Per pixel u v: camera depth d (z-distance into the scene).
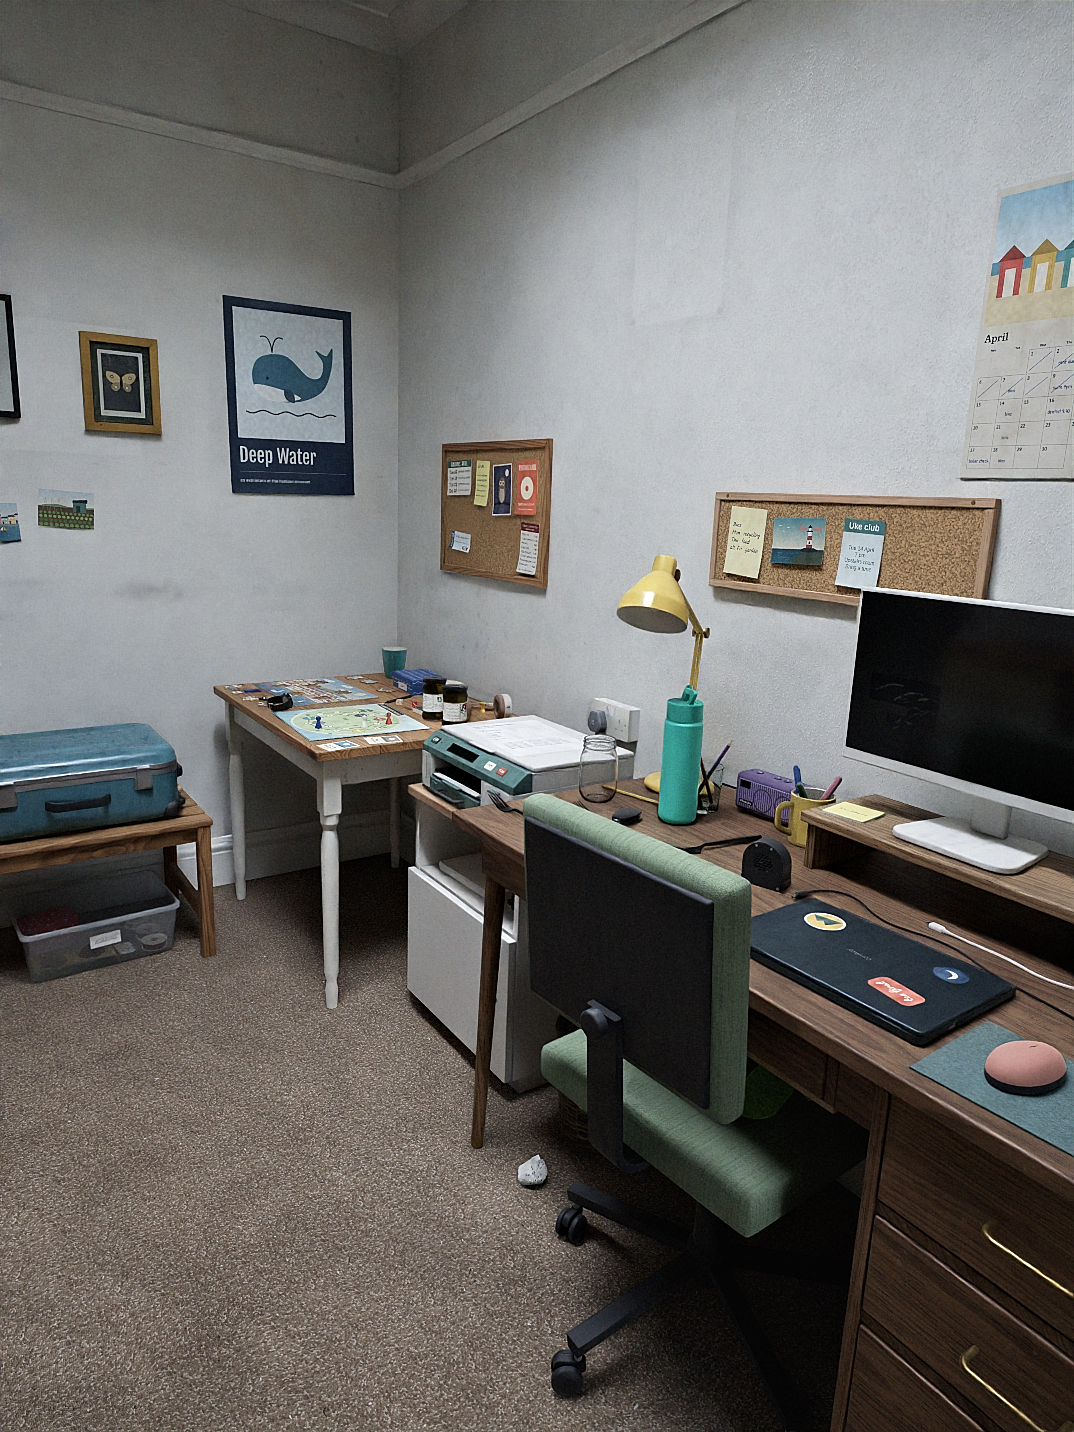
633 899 1.205
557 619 2.589
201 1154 1.932
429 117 2.897
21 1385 1.426
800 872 1.595
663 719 2.264
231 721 2.974
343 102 2.948
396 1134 2.014
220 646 3.084
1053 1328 0.934
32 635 2.768
